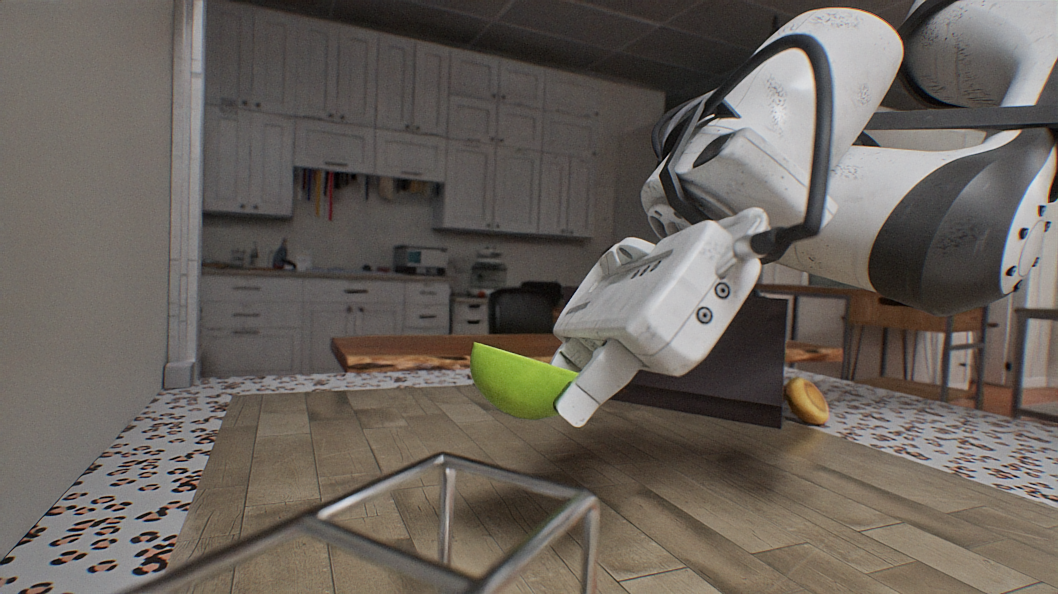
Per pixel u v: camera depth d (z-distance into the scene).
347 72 4.339
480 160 4.840
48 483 0.437
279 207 4.202
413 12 4.400
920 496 0.549
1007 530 0.481
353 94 4.375
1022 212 0.299
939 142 4.904
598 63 5.304
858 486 0.568
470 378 1.026
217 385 0.883
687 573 0.387
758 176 0.268
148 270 0.739
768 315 0.746
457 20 4.508
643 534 0.442
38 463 0.418
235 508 0.456
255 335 3.976
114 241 0.589
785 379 1.165
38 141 0.403
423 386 0.941
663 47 4.858
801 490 0.550
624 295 0.297
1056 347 5.850
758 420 0.786
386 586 0.356
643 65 5.301
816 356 2.014
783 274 4.219
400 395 0.866
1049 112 0.329
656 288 0.250
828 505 0.516
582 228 5.301
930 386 2.977
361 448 0.614
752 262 0.258
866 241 0.343
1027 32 0.377
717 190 0.299
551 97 5.072
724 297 0.248
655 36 4.641
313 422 0.704
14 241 0.371
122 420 0.637
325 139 4.302
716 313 0.246
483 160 4.851
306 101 4.232
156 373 0.803
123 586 0.345
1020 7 0.390
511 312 2.748
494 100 4.849
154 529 0.417
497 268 4.844
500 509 0.476
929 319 2.655
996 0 0.402
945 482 0.592
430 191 4.733
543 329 2.865
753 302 0.753
